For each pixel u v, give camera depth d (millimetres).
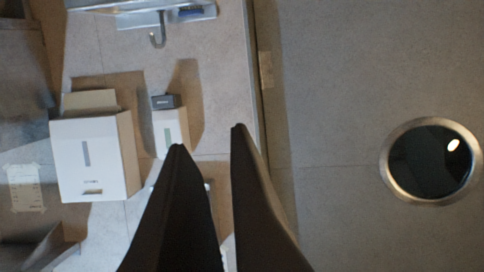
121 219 1963
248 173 84
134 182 1848
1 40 1653
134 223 1953
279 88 1812
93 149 1774
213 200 1803
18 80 1718
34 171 2009
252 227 74
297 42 1763
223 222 1861
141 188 1907
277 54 1789
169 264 81
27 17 1819
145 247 80
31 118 1805
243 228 75
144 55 1802
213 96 1771
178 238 86
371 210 1822
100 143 1763
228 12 1697
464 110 1680
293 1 1739
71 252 1974
